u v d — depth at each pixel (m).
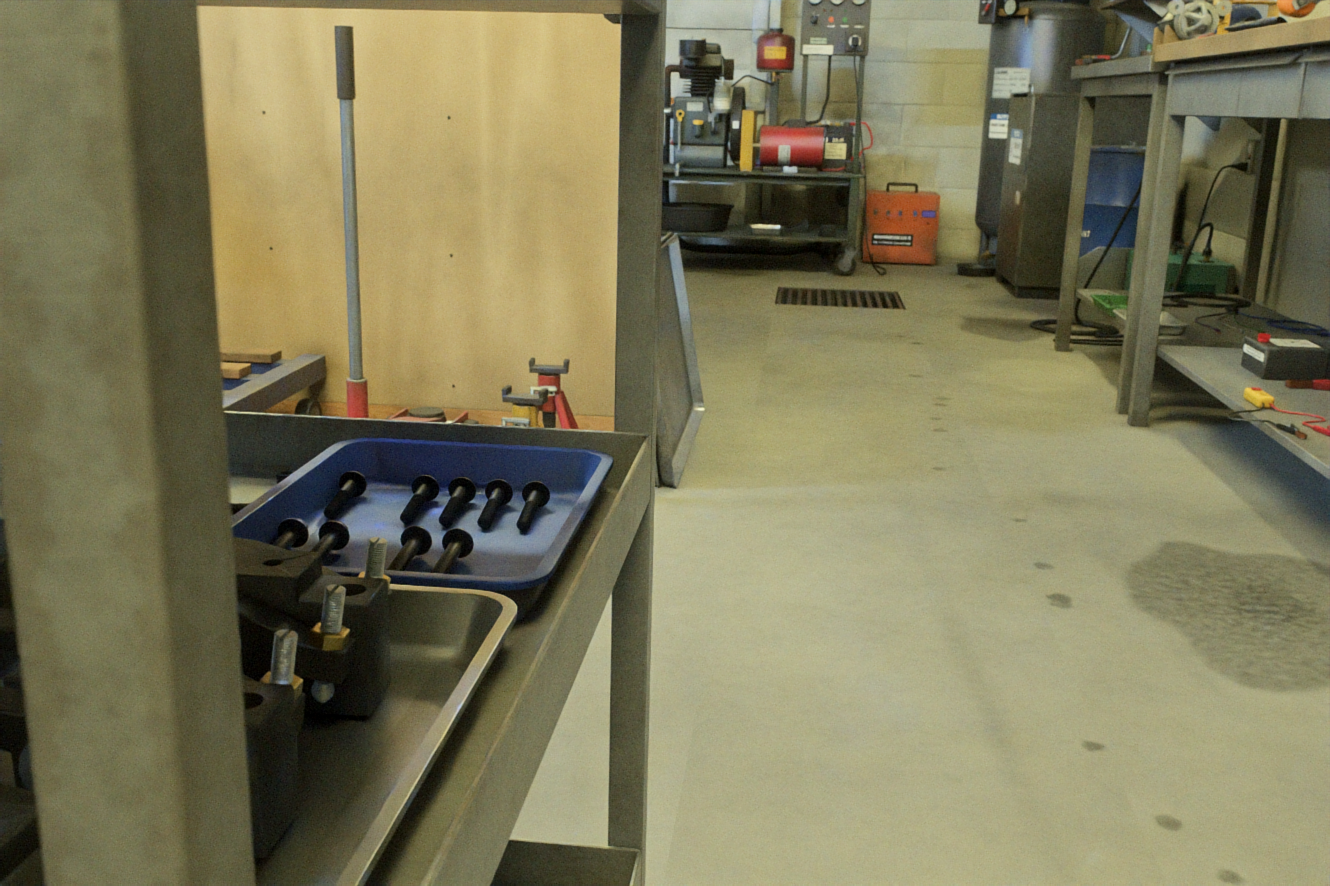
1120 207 4.764
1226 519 2.464
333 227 2.813
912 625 1.921
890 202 6.247
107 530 0.188
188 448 0.195
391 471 0.828
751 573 2.116
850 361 3.895
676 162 6.028
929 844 1.351
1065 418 3.242
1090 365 3.929
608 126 2.693
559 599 0.653
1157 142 3.126
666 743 1.549
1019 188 5.254
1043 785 1.475
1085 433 3.096
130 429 0.184
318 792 0.465
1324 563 2.235
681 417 2.998
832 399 3.385
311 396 2.918
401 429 0.840
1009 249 5.428
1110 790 1.468
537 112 2.702
